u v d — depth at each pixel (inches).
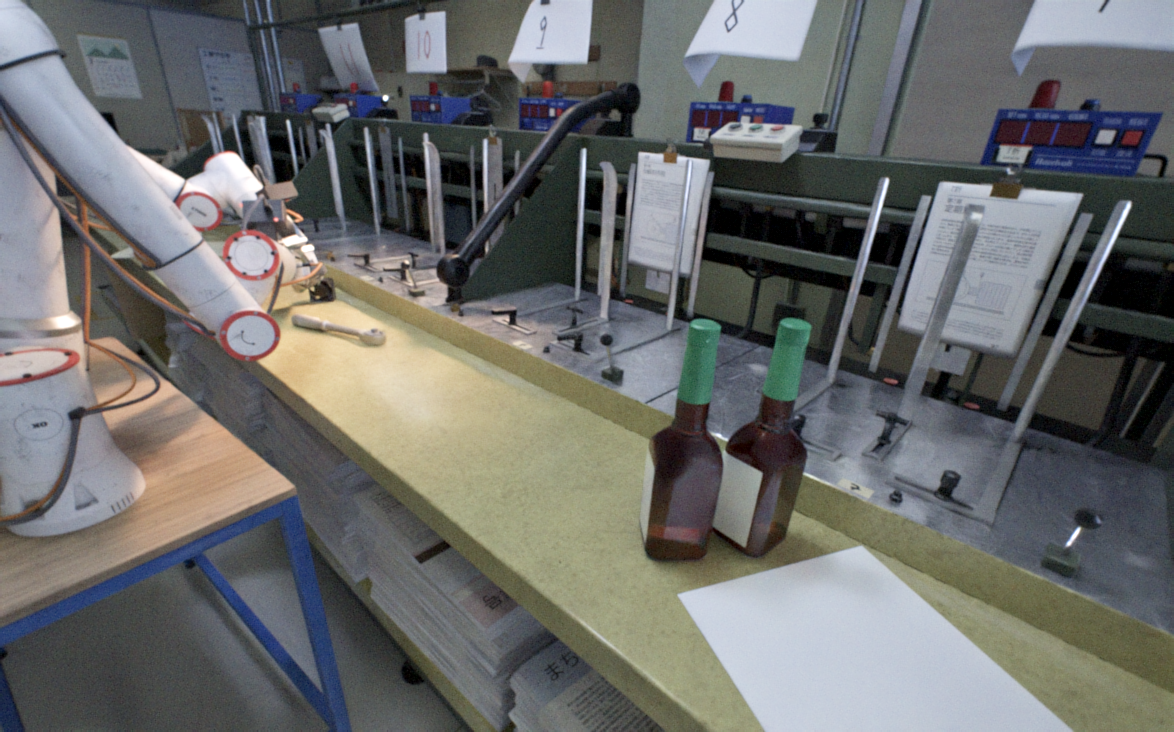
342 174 87.67
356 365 43.29
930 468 29.62
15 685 49.70
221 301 30.49
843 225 43.71
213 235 82.61
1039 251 33.27
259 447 57.10
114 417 38.56
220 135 114.74
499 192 65.12
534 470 31.59
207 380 63.66
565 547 26.01
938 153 69.66
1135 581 22.60
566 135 54.02
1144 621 20.70
